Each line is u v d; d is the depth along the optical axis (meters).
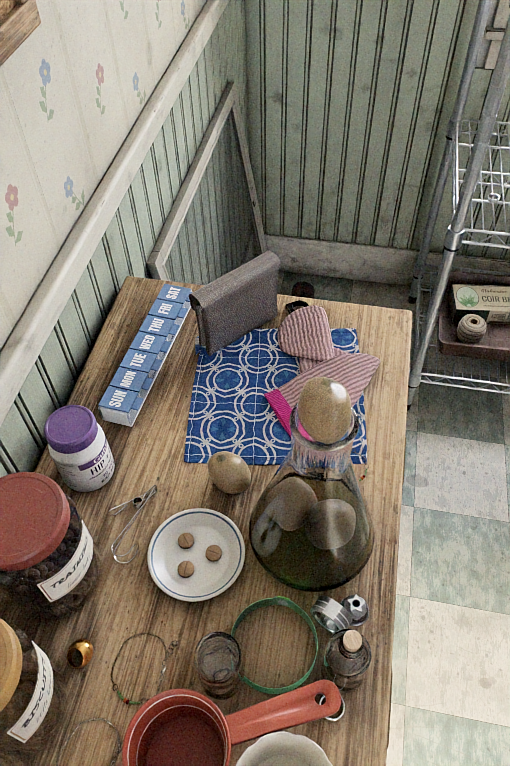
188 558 0.657
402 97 1.599
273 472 0.725
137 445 0.752
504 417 1.735
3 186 0.630
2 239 0.641
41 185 0.703
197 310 0.783
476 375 1.828
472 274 1.771
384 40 1.503
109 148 0.869
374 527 0.681
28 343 0.678
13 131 0.634
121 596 0.640
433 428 1.717
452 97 1.575
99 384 0.811
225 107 1.383
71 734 0.563
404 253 1.964
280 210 1.942
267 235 2.016
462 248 1.917
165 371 0.822
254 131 1.751
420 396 1.785
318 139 1.732
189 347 0.848
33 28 0.614
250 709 0.514
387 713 0.570
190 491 0.712
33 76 0.656
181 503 0.703
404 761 1.233
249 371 0.818
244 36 1.542
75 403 0.793
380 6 1.447
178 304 0.857
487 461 1.649
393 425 0.763
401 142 1.692
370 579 0.645
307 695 0.520
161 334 0.823
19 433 0.715
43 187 0.708
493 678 1.323
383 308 0.886
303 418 0.486
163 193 1.100
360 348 0.840
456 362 1.860
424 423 1.727
